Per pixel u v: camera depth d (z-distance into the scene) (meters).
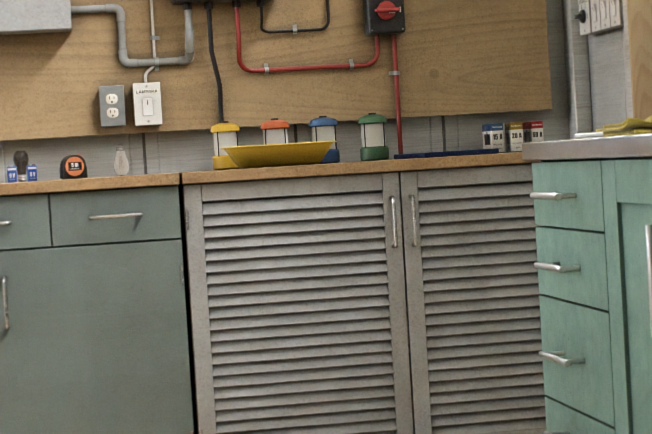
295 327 4.271
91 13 4.653
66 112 4.649
